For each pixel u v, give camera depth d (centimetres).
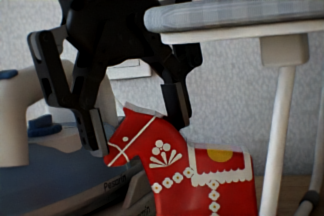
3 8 97.5
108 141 61.2
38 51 57.4
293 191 79.8
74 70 60.8
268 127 88.3
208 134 90.9
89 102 58.6
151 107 92.8
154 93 92.4
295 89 86.5
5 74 63.4
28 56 97.5
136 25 59.8
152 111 62.9
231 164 61.2
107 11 59.4
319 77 85.3
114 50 59.8
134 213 70.2
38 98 66.4
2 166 61.6
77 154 67.4
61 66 57.5
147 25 49.0
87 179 67.4
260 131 88.7
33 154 64.2
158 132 60.8
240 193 61.5
